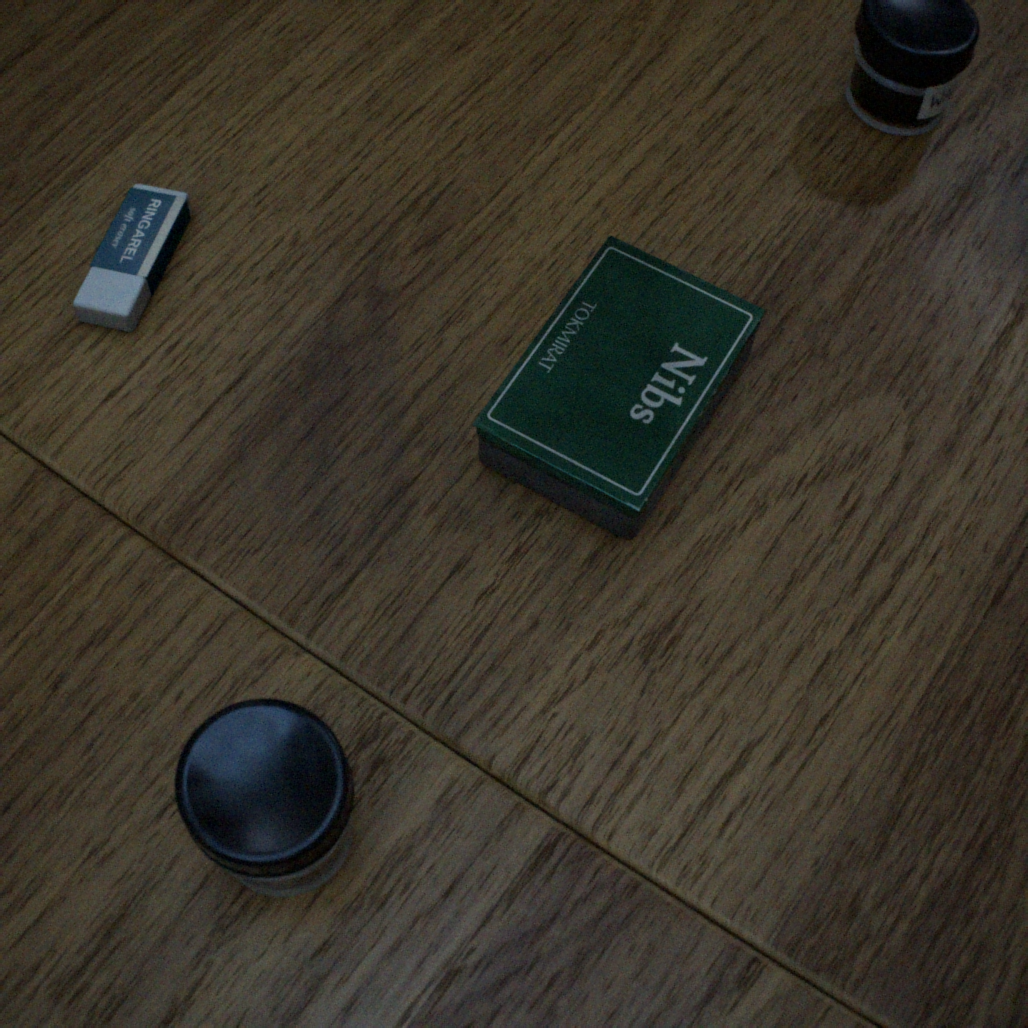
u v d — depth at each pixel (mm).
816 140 539
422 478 466
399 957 396
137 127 533
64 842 407
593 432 447
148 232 495
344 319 494
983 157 539
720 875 409
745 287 505
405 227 513
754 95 549
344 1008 389
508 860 410
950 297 507
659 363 460
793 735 429
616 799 419
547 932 400
